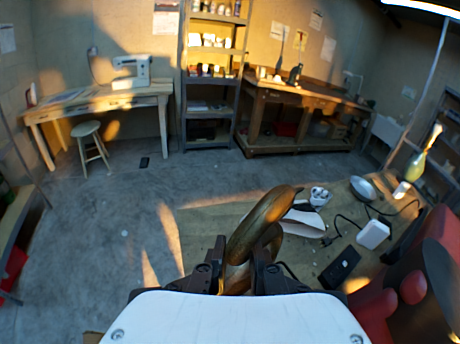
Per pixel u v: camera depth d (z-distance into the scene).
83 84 1.422
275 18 1.634
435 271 0.058
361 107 1.969
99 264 0.877
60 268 0.744
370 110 2.070
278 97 1.601
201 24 1.505
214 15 1.161
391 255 0.246
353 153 2.760
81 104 1.136
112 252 0.970
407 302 0.062
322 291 0.075
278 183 1.796
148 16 1.274
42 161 1.294
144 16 1.259
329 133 2.537
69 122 1.590
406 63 1.766
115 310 0.698
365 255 0.401
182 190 1.534
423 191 1.649
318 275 0.357
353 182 0.664
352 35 1.935
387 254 0.239
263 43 1.821
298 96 1.655
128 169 1.628
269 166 2.009
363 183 0.651
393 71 2.071
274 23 1.674
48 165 1.317
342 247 0.423
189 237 0.404
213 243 0.402
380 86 2.432
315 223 0.417
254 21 1.616
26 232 0.793
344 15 1.697
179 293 0.064
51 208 1.042
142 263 0.972
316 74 2.286
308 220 0.419
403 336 0.052
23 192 0.771
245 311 0.053
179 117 2.141
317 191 0.507
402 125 2.128
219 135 2.162
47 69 1.096
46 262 0.722
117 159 1.719
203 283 0.080
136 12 1.200
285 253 0.402
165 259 1.031
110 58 1.394
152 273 0.939
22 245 0.703
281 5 1.531
